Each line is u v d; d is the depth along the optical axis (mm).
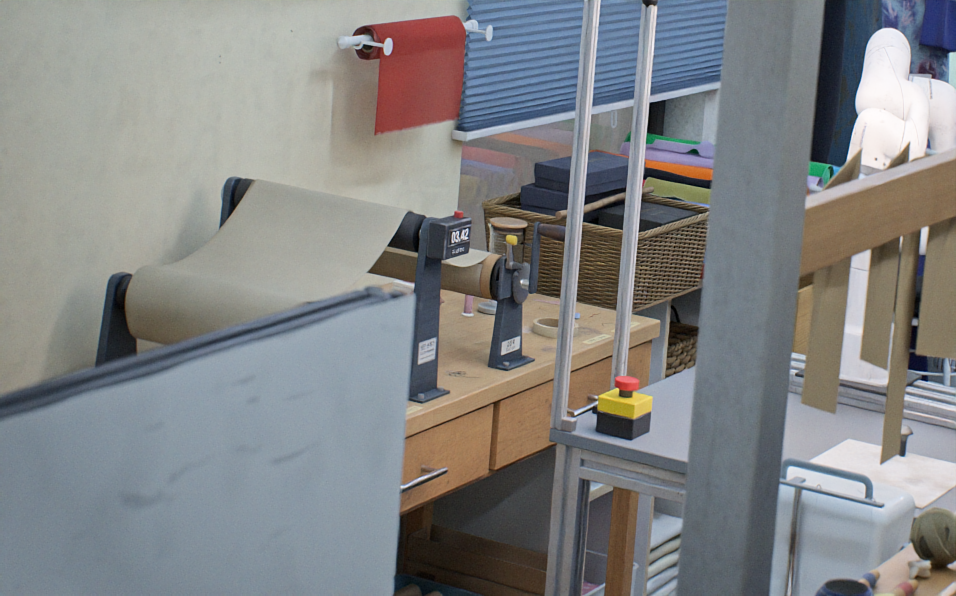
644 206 6094
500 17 5935
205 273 4639
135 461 1541
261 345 1656
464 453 4853
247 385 1648
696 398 2060
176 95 4872
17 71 4438
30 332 4563
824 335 2431
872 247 2374
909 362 8010
